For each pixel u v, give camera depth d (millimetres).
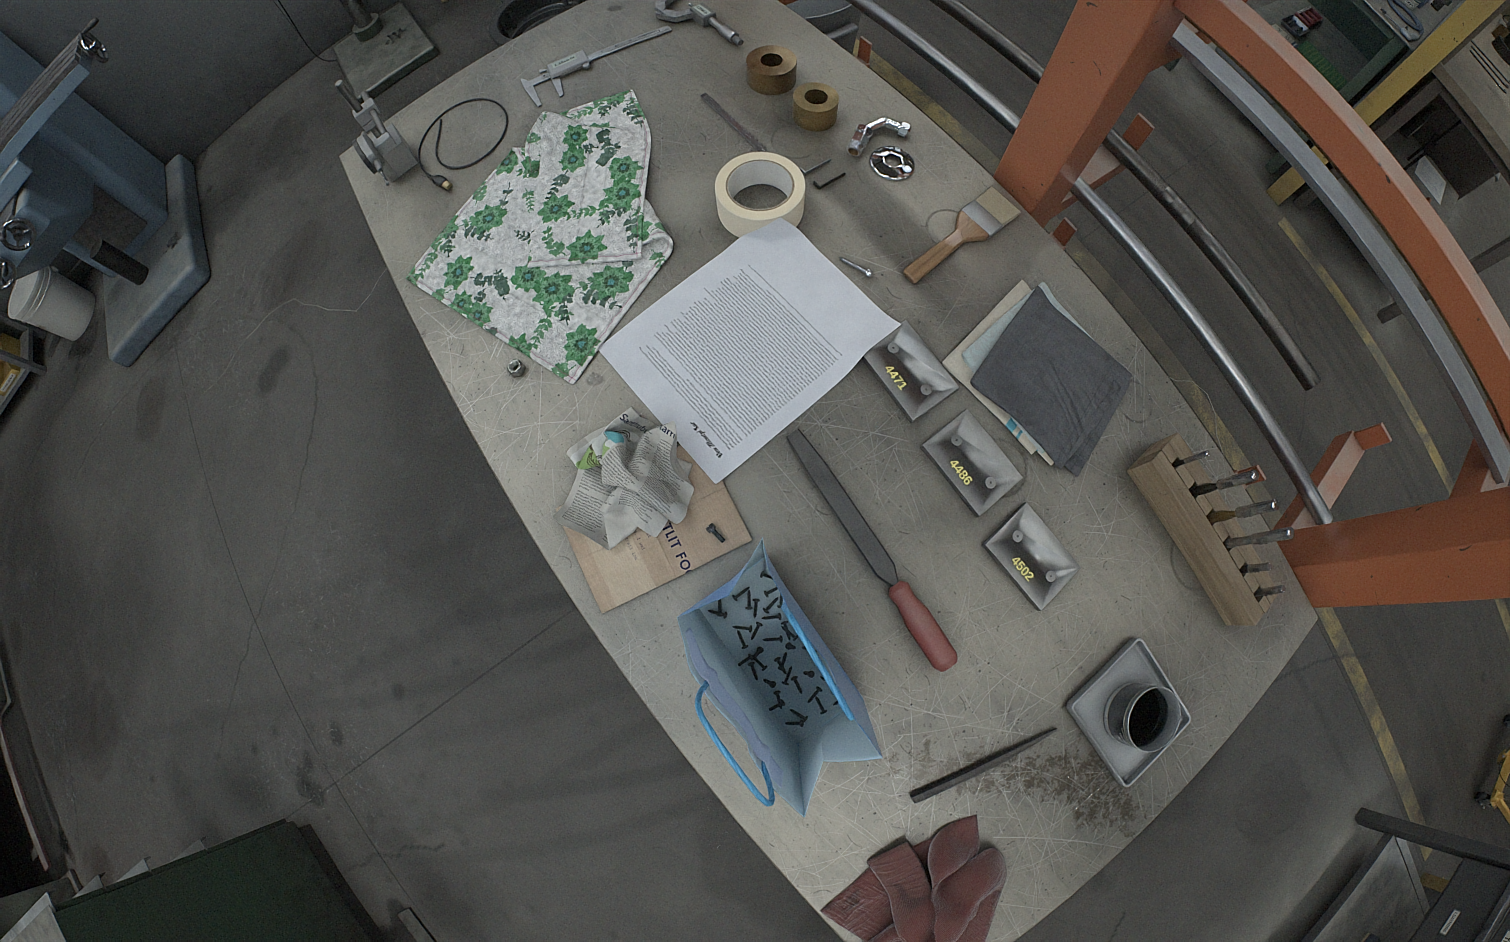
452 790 1403
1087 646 614
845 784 589
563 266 708
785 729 593
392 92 1917
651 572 633
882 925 551
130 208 1516
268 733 1419
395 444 1604
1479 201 1880
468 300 703
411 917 1301
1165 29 434
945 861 535
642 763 1427
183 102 1667
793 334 689
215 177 1885
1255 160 1828
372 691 1457
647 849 1377
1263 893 1271
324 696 1450
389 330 1681
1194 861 1317
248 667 1462
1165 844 1337
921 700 607
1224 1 343
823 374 679
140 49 1327
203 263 1719
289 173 1853
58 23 965
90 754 1361
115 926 599
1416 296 435
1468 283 288
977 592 629
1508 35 917
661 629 625
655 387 677
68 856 1249
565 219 716
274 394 1648
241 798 1368
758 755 410
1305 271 1719
